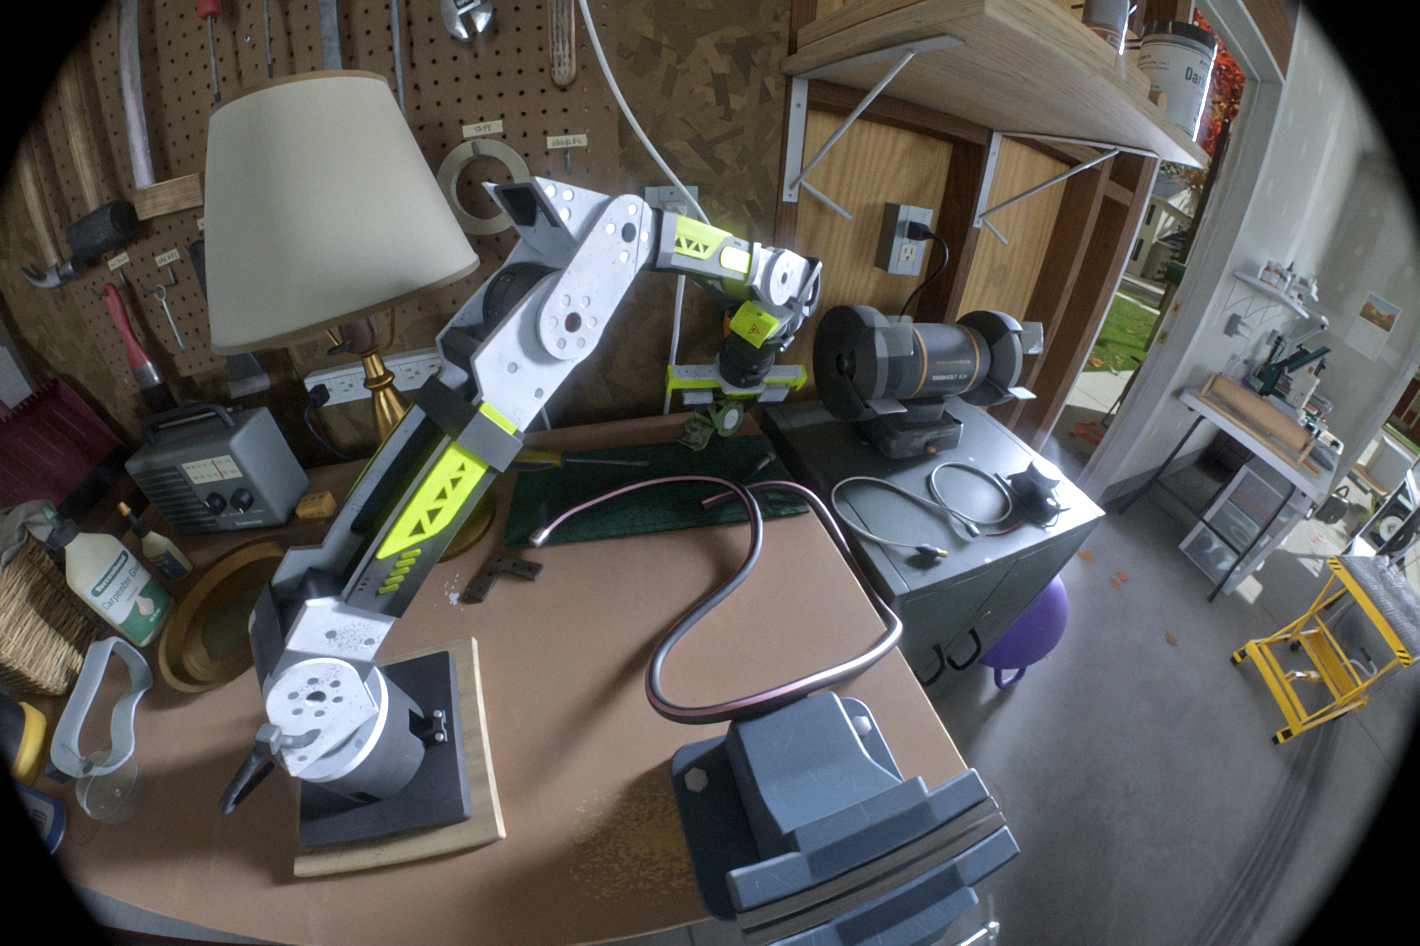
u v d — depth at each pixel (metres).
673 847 0.237
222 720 0.241
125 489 0.364
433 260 0.265
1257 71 0.488
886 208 0.595
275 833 0.187
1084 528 0.564
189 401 0.446
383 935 0.159
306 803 0.198
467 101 0.364
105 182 0.210
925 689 0.887
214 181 0.154
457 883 0.199
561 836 0.237
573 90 0.391
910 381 0.572
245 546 0.387
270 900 0.148
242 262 0.177
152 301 0.328
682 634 0.368
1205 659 1.021
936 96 0.425
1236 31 0.405
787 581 0.427
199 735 0.222
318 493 0.462
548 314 0.209
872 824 0.159
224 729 0.235
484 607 0.386
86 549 0.206
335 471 0.539
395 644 0.341
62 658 0.184
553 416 0.688
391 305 0.240
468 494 0.216
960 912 0.121
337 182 0.193
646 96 0.433
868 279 0.769
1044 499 0.568
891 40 0.269
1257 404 0.964
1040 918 0.570
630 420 0.659
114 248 0.261
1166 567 1.405
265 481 0.404
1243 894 0.396
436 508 0.203
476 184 0.428
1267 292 0.923
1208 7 0.393
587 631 0.374
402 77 0.292
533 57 0.354
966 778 0.171
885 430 0.648
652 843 0.238
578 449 0.596
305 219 0.187
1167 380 1.260
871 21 0.277
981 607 0.608
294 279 0.194
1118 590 1.333
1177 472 2.018
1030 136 0.486
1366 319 0.997
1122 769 0.809
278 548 0.401
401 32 0.289
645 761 0.286
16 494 0.203
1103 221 0.766
